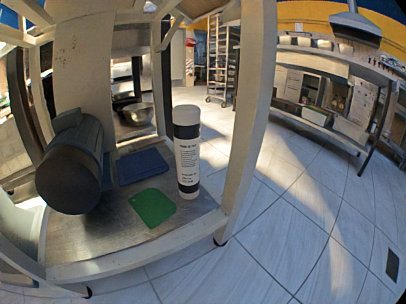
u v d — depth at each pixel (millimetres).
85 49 300
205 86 4739
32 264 81
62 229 220
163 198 354
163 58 600
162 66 620
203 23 3540
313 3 1199
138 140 646
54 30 192
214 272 350
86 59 322
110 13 272
